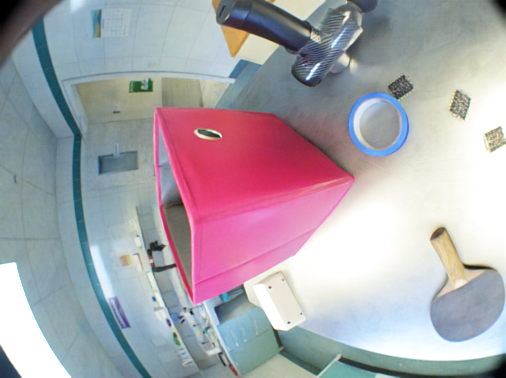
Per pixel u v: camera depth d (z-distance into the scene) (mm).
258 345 1977
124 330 1532
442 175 163
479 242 109
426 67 143
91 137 1780
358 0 139
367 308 277
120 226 1968
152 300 1929
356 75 243
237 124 296
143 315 1780
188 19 1049
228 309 2199
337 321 342
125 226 2008
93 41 765
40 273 723
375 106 232
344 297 326
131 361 1362
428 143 175
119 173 1972
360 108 239
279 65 379
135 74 1410
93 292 1476
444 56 111
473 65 76
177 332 1749
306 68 243
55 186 1463
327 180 239
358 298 296
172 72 1640
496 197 87
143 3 707
